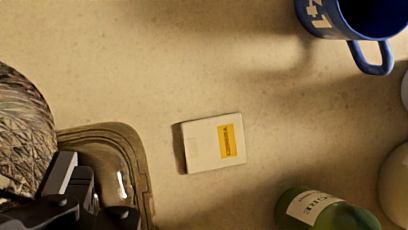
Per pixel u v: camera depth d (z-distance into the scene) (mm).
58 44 654
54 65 654
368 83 753
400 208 730
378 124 760
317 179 744
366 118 755
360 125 754
